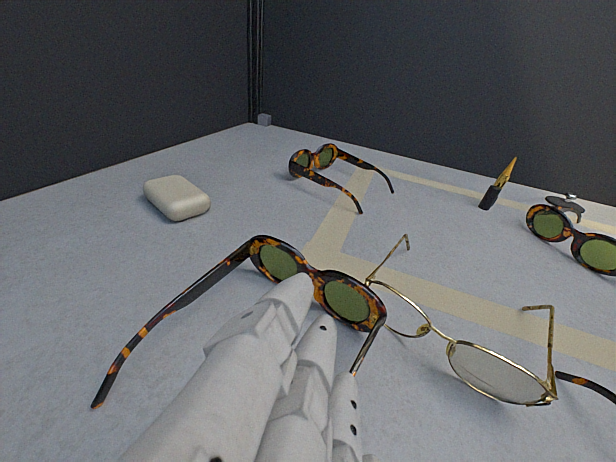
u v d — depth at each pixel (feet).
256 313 0.175
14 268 0.728
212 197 1.194
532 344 0.761
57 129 1.057
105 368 0.553
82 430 0.466
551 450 0.543
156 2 1.278
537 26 1.530
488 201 1.466
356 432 0.225
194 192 1.031
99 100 1.170
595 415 0.616
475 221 1.366
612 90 1.562
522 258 1.135
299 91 2.171
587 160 1.772
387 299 0.827
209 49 1.685
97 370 0.548
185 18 1.454
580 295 0.980
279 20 1.954
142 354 0.587
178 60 1.493
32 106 0.965
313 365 0.222
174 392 0.535
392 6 1.699
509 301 0.899
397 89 1.929
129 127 1.338
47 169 1.066
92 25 1.064
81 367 0.549
